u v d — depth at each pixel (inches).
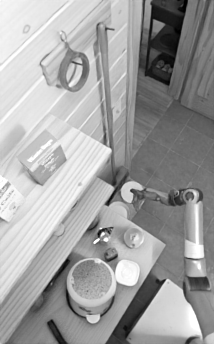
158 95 107.68
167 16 83.15
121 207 84.18
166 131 101.15
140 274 50.20
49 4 23.73
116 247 52.39
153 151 98.32
